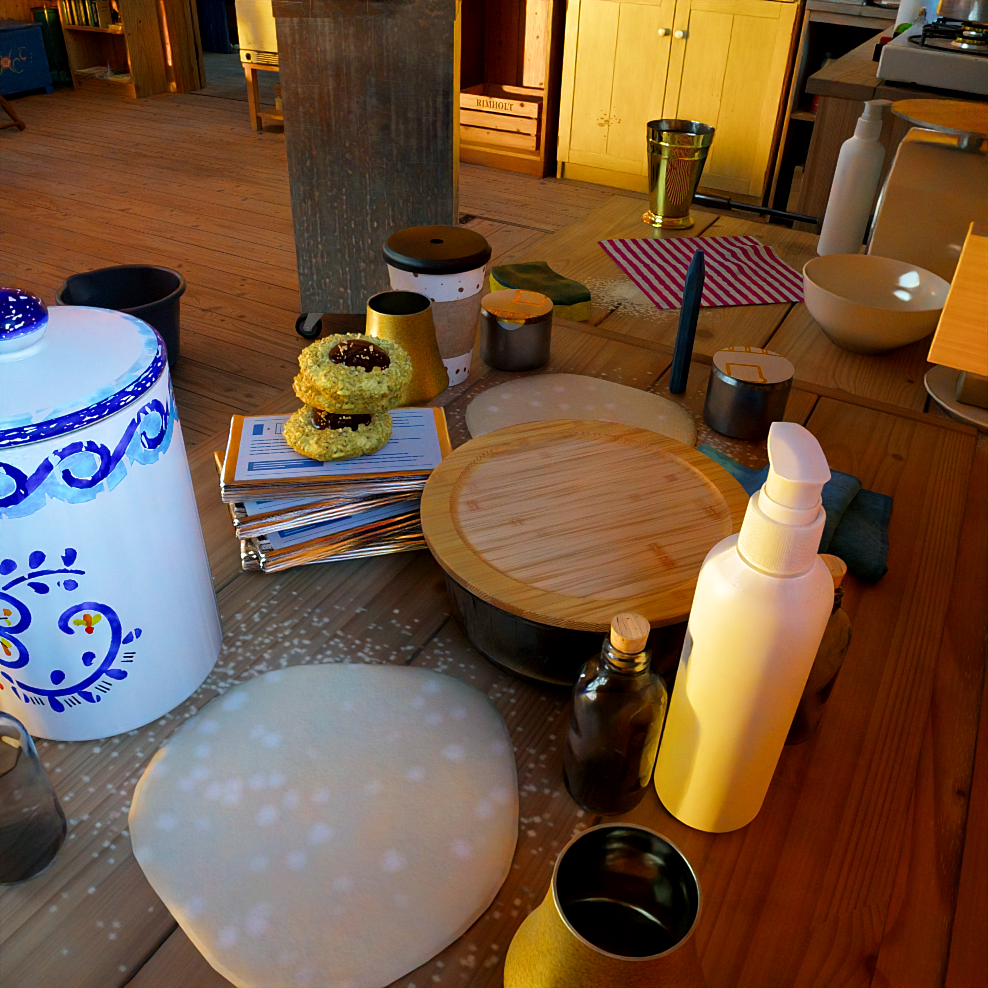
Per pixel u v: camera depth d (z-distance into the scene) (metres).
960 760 0.441
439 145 2.309
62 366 0.343
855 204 0.991
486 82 4.613
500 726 0.423
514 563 0.416
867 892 0.358
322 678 0.444
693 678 0.340
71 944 0.330
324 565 0.521
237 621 0.480
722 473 0.480
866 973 0.330
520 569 0.413
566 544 0.429
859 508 0.579
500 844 0.370
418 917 0.342
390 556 0.530
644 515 0.450
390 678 0.446
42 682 0.383
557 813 0.387
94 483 0.341
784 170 3.694
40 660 0.375
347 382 0.470
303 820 0.377
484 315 0.715
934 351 0.320
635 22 3.639
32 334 0.342
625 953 0.313
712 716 0.339
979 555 0.582
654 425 0.659
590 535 0.435
